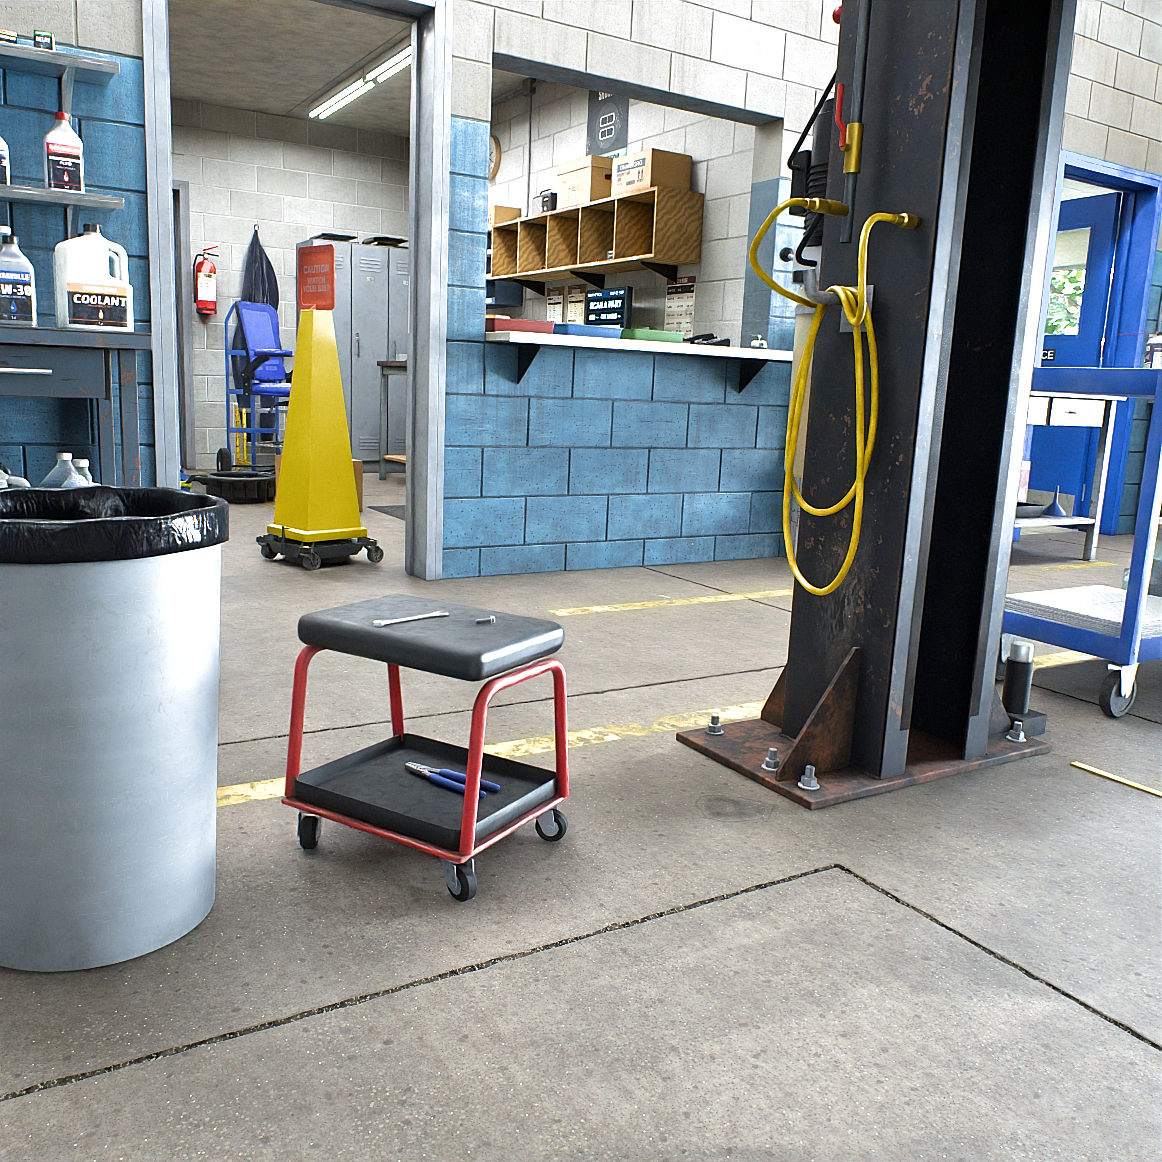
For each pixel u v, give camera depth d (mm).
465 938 1477
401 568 4302
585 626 3417
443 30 3691
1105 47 5604
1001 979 1429
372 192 8427
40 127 3118
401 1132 1089
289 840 1761
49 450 3297
